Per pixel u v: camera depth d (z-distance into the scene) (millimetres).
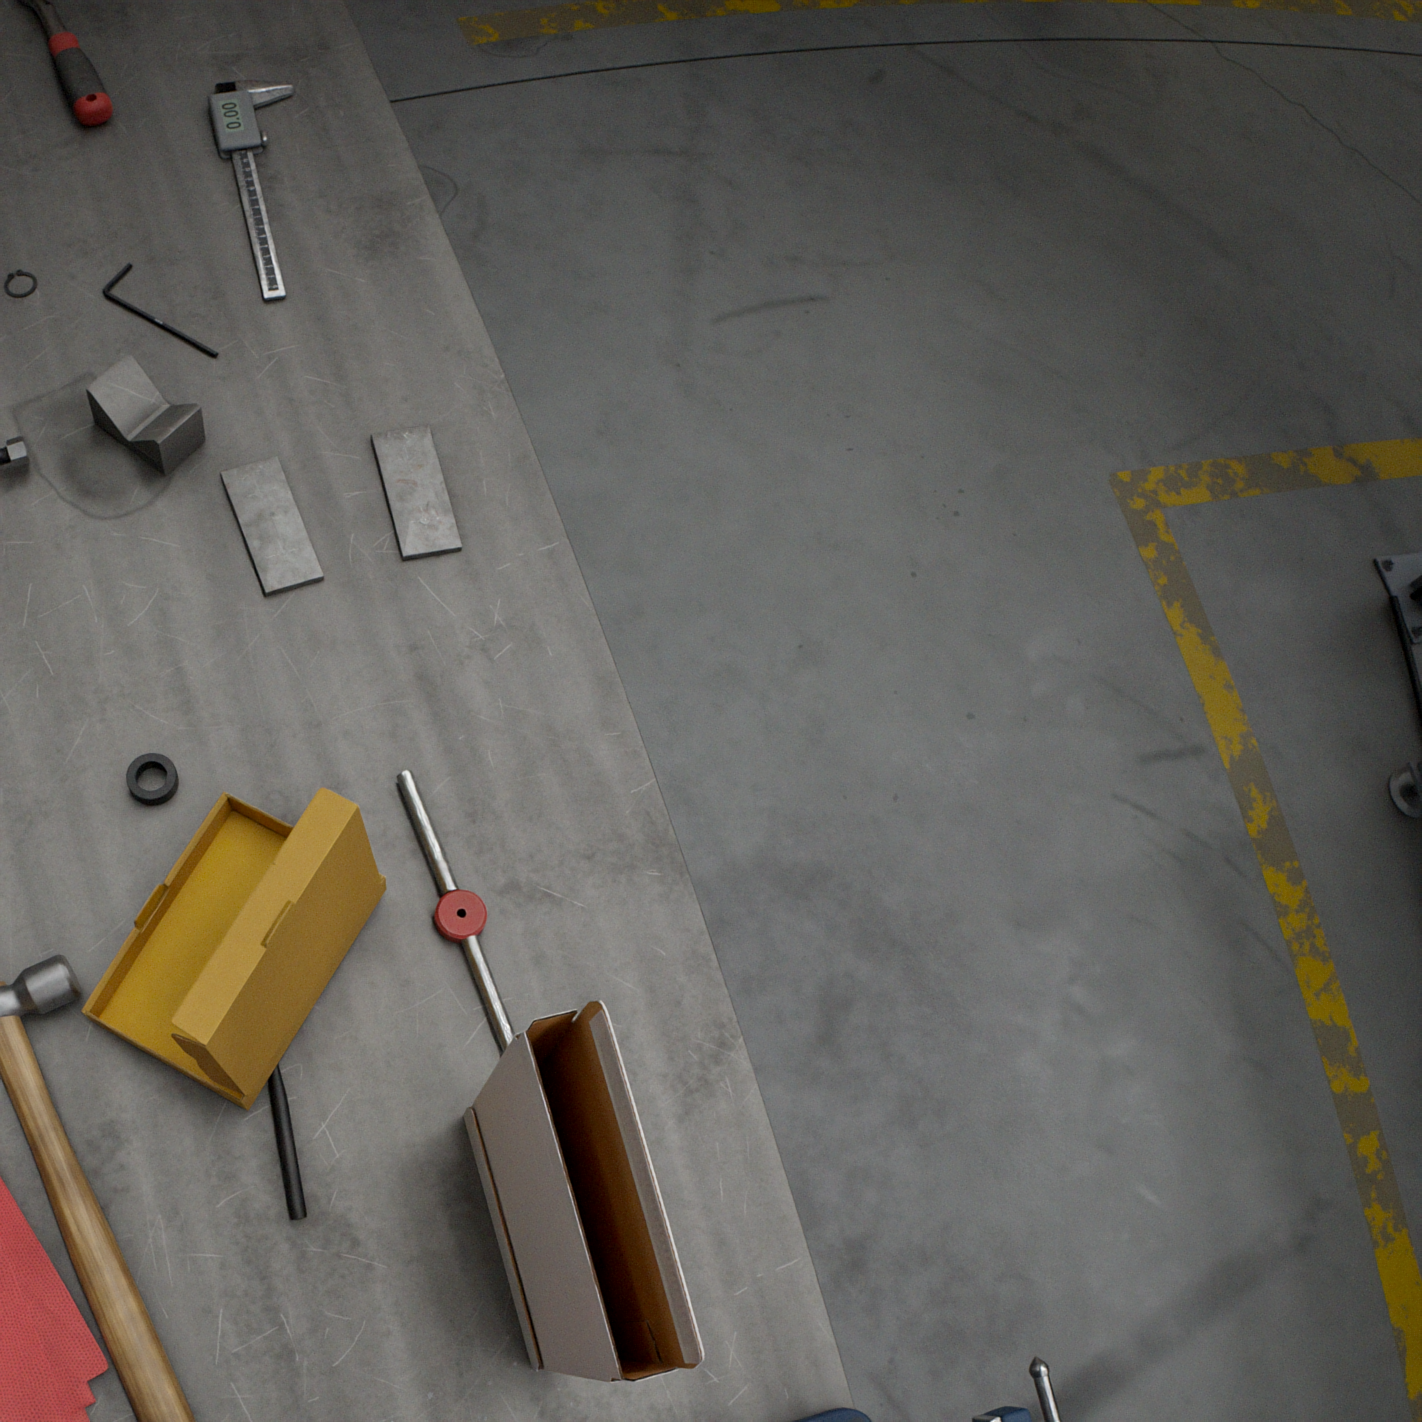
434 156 1937
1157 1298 1737
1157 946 1790
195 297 948
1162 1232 1746
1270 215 1940
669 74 1959
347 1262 869
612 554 1854
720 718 1826
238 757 906
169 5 985
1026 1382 1726
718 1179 873
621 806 901
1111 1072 1771
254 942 749
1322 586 1855
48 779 905
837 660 1836
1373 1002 1781
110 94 973
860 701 1829
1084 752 1821
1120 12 1995
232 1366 862
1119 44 1984
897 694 1830
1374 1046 1774
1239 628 1845
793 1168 1758
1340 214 1945
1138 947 1790
